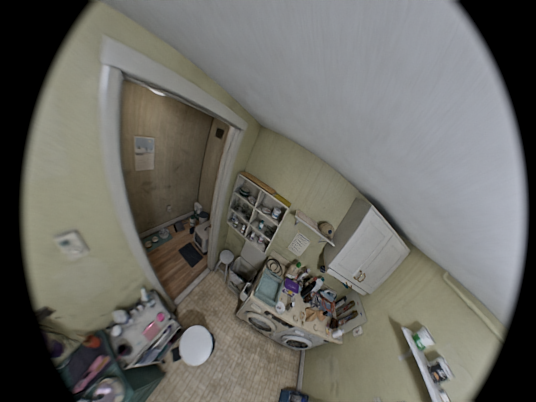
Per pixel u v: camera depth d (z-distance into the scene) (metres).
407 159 0.150
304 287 1.186
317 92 0.217
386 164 0.250
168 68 0.156
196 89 0.302
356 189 0.883
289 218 1.211
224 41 0.128
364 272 0.752
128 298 0.254
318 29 0.066
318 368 0.691
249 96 0.445
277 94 0.333
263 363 0.840
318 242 1.163
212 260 1.458
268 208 1.258
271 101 0.414
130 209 0.267
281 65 0.179
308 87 0.218
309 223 0.972
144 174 0.836
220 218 1.183
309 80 0.190
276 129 0.890
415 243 0.452
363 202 0.740
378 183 0.413
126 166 0.560
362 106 0.157
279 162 1.083
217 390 0.420
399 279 0.535
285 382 0.694
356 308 0.839
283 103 0.384
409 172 0.170
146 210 1.023
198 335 0.534
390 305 0.502
